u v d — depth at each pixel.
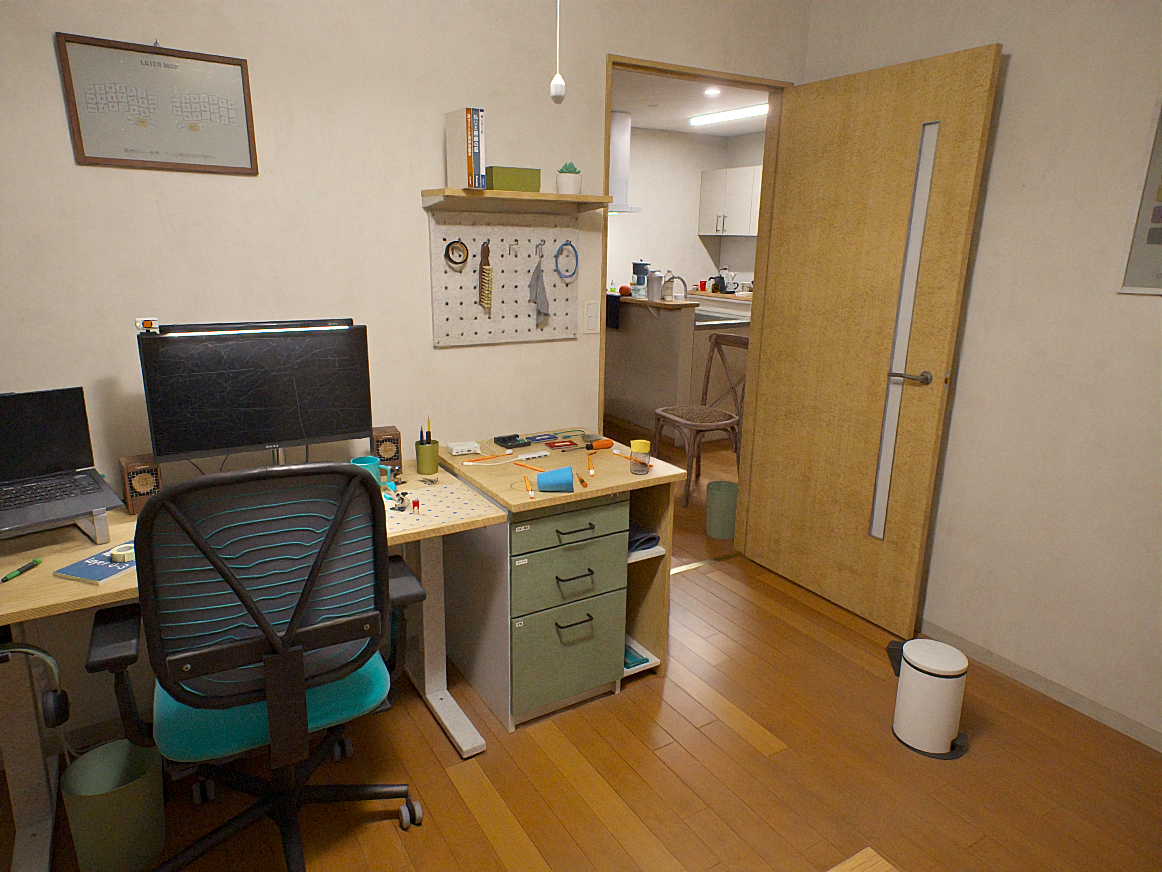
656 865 1.801
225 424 1.956
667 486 2.384
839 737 2.268
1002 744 2.262
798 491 3.157
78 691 2.150
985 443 2.573
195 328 1.840
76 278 1.930
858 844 1.880
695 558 3.481
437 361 2.481
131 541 1.771
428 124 2.296
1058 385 2.357
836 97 2.776
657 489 2.432
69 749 2.089
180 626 1.432
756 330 3.298
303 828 1.897
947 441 2.688
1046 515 2.435
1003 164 2.420
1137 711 2.294
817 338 2.975
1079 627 2.397
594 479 2.228
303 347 2.012
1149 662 2.249
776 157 3.084
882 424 2.769
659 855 1.830
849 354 2.856
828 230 2.871
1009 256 2.435
